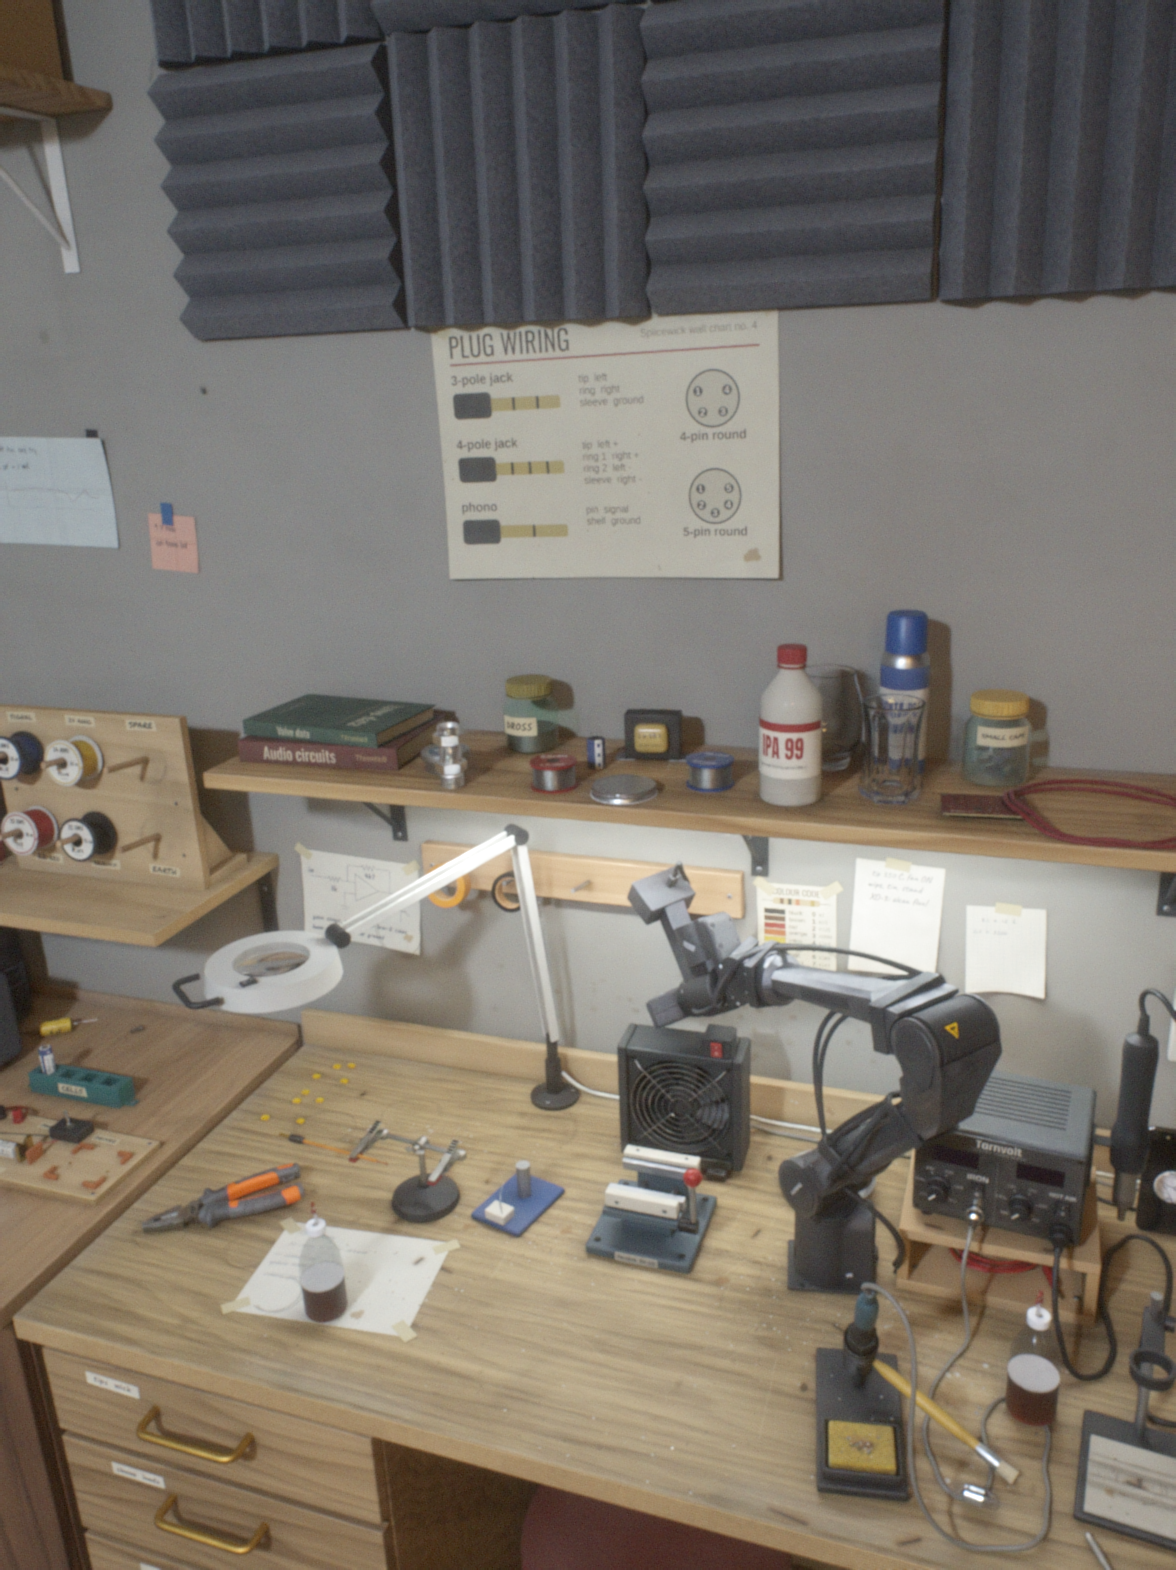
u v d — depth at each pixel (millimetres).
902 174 1227
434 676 1627
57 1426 1460
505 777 1433
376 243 1444
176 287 1573
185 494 1666
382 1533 1281
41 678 1854
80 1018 1976
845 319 1321
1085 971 1460
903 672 1319
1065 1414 1170
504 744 1559
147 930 1570
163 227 1552
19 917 1629
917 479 1348
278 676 1710
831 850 1519
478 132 1357
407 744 1499
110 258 1591
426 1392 1225
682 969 1465
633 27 1277
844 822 1253
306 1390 1233
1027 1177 1254
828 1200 1298
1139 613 1316
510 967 1735
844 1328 1284
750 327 1354
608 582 1505
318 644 1672
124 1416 1363
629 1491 1118
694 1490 1107
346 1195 1524
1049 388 1276
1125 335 1238
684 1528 1413
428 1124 1661
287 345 1547
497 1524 1587
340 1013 1846
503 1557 1617
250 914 1864
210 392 1604
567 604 1532
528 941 1625
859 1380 1185
